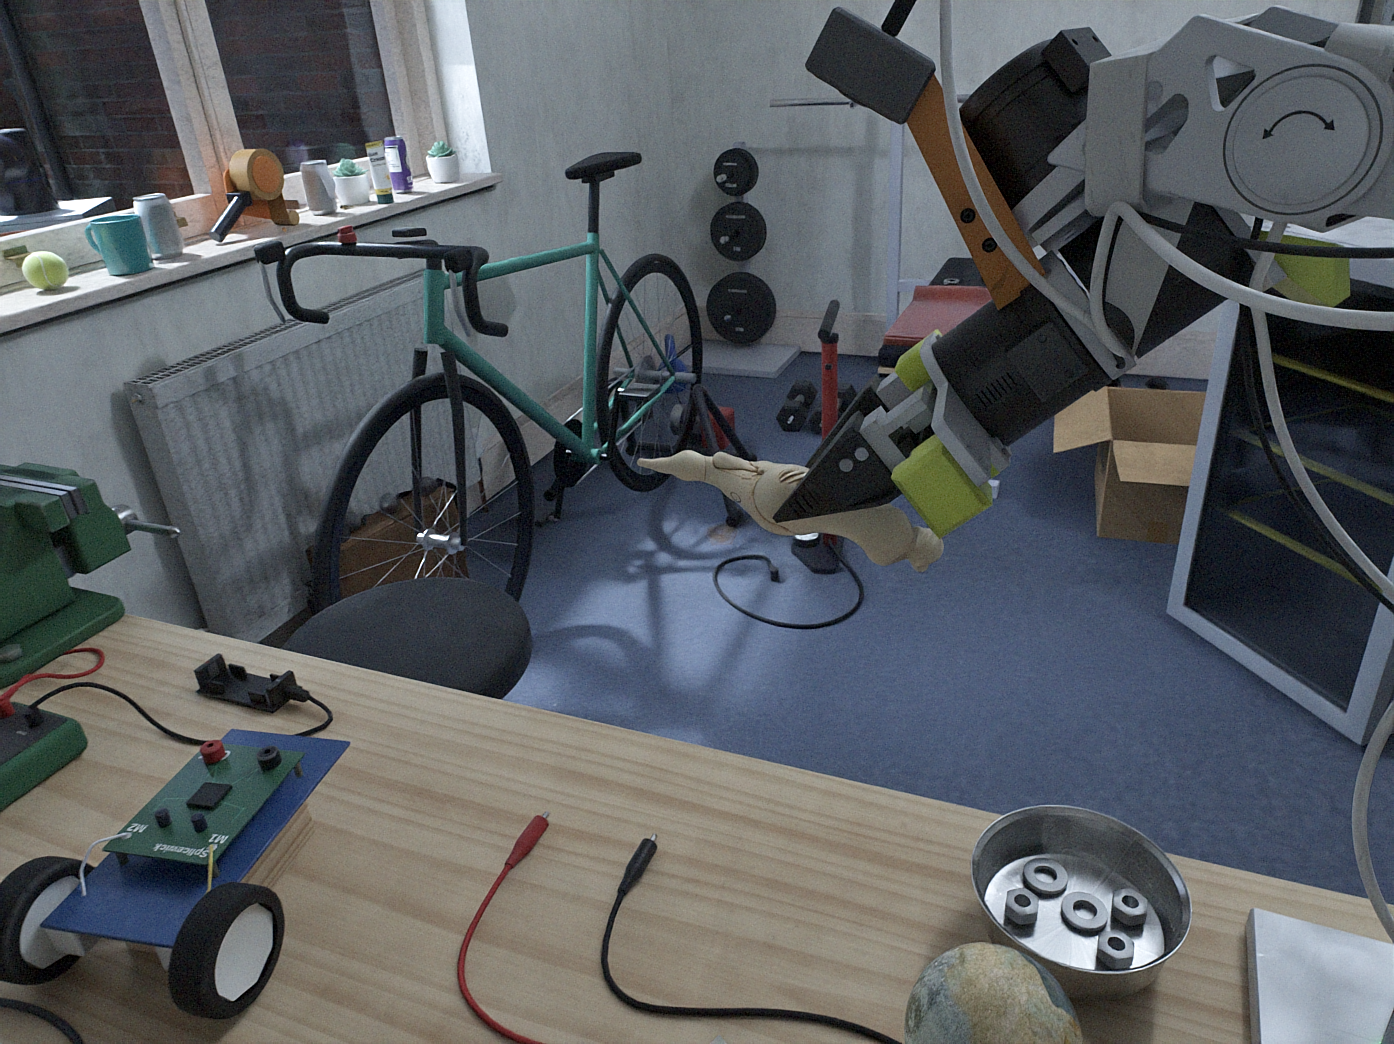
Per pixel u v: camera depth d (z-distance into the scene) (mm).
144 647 834
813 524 430
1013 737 1843
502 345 2900
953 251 3598
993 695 1957
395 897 578
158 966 544
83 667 812
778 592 2347
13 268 1732
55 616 861
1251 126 298
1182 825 1628
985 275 377
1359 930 522
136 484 1843
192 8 1971
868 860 583
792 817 618
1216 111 304
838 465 394
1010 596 2275
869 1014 494
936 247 3615
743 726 1914
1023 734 1849
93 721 746
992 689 1974
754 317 3846
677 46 3644
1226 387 1878
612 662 2129
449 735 708
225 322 1984
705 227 3921
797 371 3763
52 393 1675
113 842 545
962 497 342
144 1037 505
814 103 3304
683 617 2272
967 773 1765
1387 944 496
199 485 1858
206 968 478
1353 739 1761
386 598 1346
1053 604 2236
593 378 2395
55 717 701
